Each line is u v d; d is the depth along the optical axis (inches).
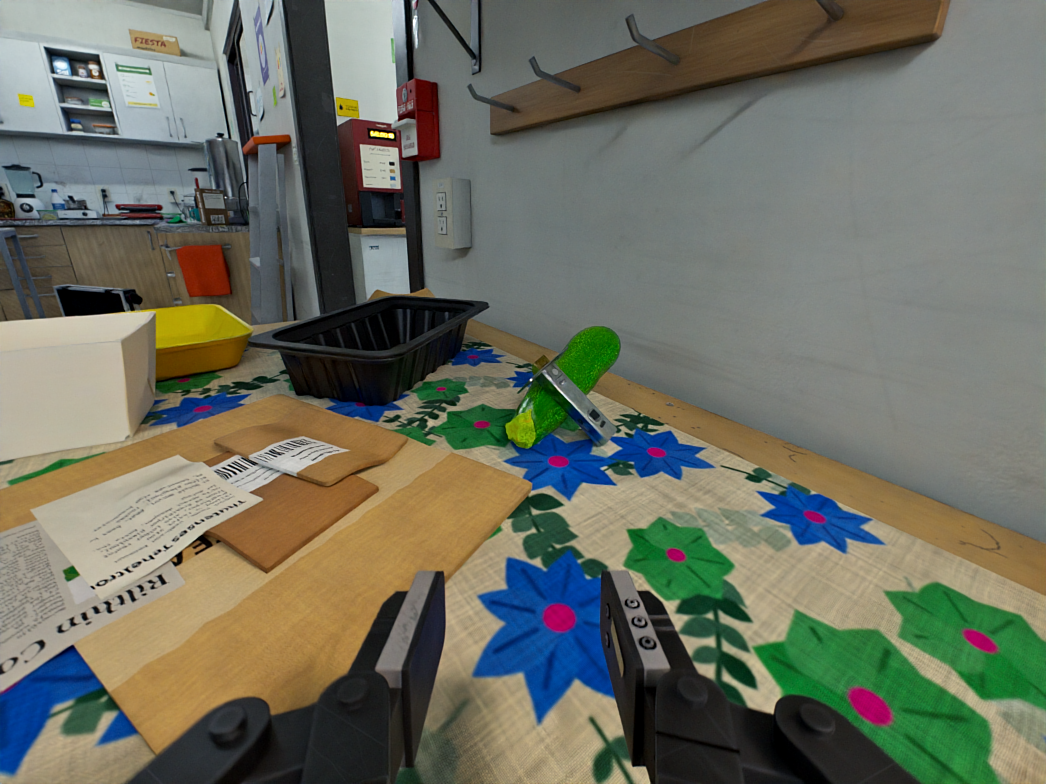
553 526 10.34
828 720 2.64
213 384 18.13
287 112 69.43
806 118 13.13
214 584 8.22
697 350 17.77
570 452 13.62
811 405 14.62
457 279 33.30
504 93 23.57
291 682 6.54
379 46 91.29
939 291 11.44
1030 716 6.36
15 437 12.07
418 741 3.46
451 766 5.73
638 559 9.39
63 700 6.28
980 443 11.33
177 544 8.85
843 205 12.81
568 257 22.90
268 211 71.90
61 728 5.93
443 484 11.49
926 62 10.76
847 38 11.46
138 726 5.85
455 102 28.81
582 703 6.54
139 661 6.72
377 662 3.46
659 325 19.05
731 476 12.53
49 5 118.51
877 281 12.50
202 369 18.89
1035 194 9.74
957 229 10.92
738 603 8.34
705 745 2.54
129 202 141.09
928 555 9.62
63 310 97.32
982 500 11.50
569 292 23.36
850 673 7.03
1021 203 9.94
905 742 6.05
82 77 120.59
